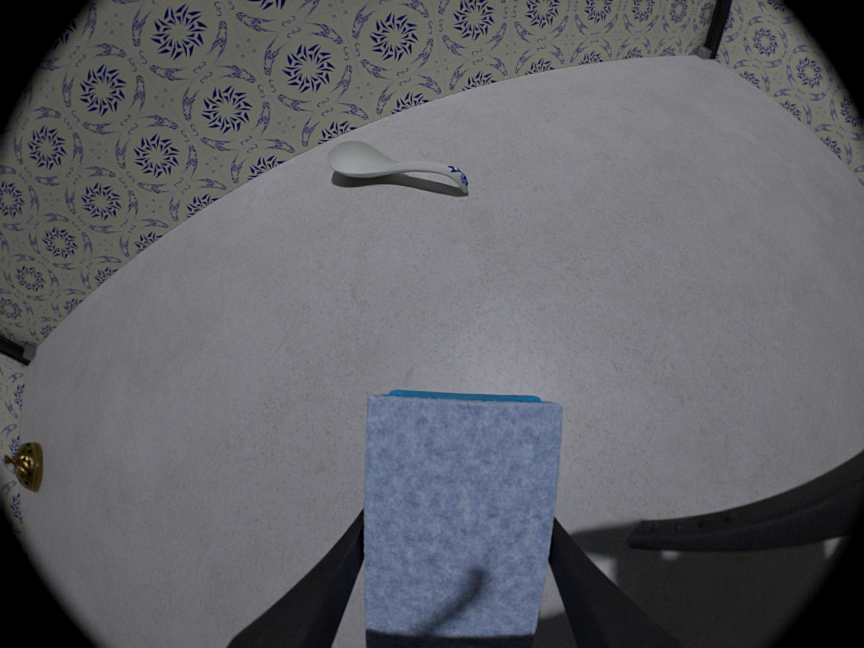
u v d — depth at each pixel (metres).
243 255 0.370
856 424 0.157
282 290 0.332
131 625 0.174
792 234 0.264
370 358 0.281
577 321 0.266
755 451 0.187
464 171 0.370
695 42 0.469
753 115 0.378
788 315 0.227
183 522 0.232
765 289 0.244
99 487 0.255
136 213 0.381
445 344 0.276
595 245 0.297
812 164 0.311
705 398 0.217
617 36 0.439
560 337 0.263
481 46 0.407
